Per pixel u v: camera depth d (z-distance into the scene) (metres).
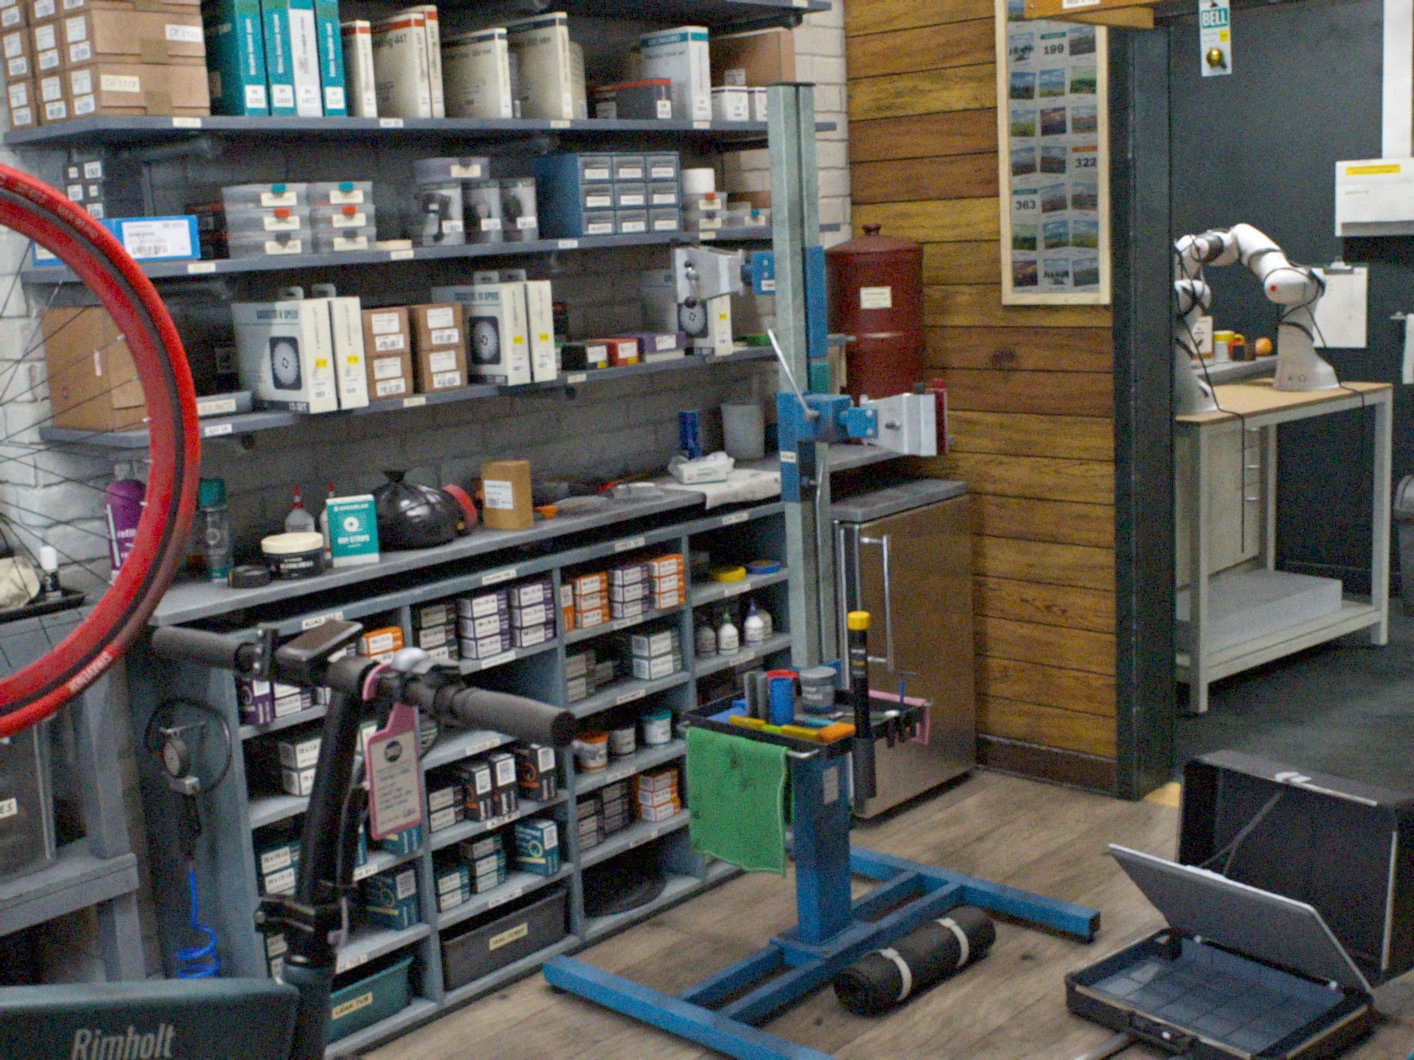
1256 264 5.485
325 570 3.079
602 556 3.758
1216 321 6.591
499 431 3.760
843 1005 3.251
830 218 4.561
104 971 3.152
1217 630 5.110
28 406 2.955
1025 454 4.369
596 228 3.473
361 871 3.131
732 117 3.744
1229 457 6.208
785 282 3.168
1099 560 4.272
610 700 3.581
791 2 3.850
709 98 3.684
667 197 3.618
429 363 3.185
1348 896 3.223
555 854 3.494
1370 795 3.095
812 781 3.328
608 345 3.569
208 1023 1.463
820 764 3.341
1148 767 4.329
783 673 3.271
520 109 3.459
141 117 2.700
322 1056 1.580
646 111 3.582
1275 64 6.254
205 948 2.965
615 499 3.705
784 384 3.212
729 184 4.249
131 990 1.418
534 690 3.534
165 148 2.921
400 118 3.076
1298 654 5.592
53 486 2.999
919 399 2.996
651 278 3.793
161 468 2.100
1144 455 4.170
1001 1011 3.221
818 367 3.235
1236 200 6.450
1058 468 4.309
